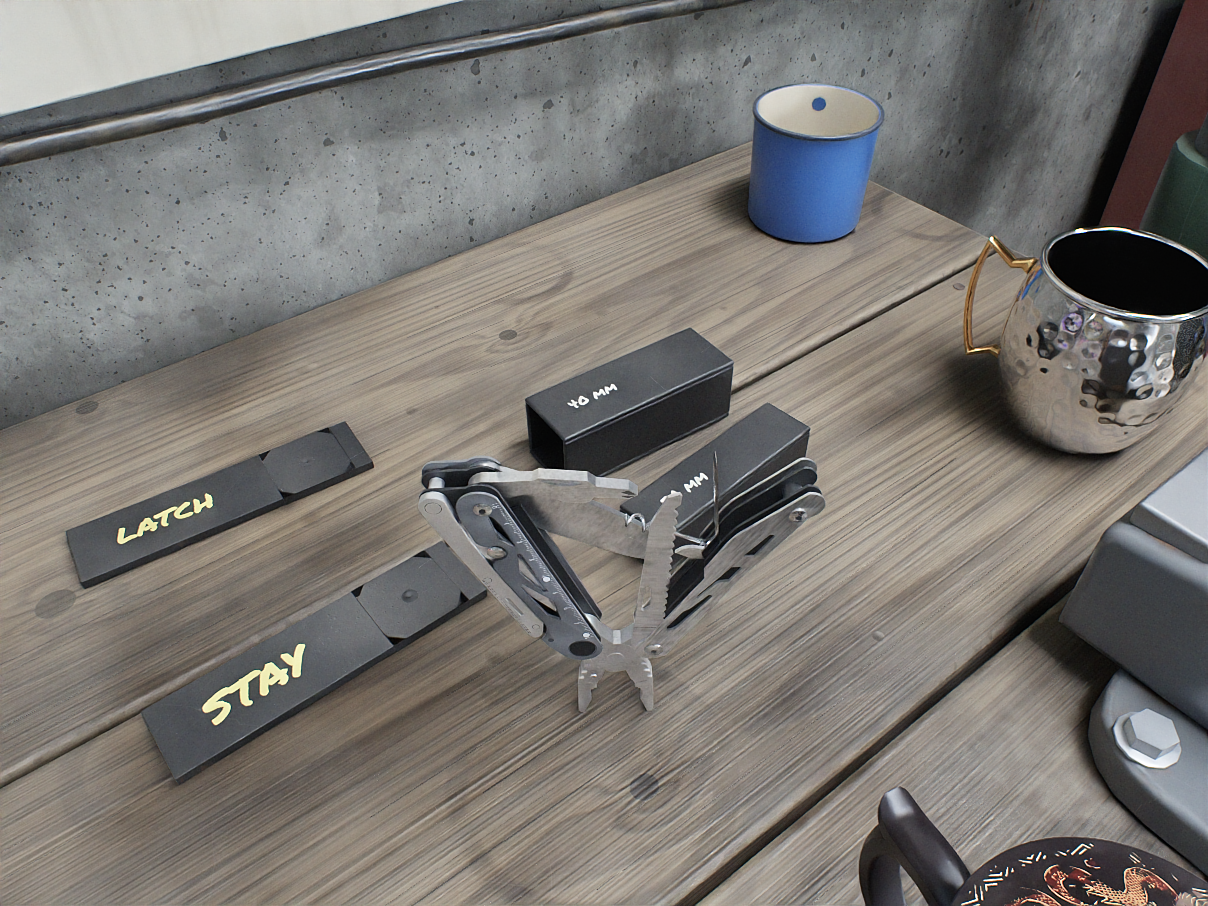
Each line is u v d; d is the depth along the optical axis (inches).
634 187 29.09
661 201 28.43
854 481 19.68
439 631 17.05
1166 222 34.45
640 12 25.15
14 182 18.89
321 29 20.17
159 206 20.90
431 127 23.98
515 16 23.71
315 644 16.62
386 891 13.71
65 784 14.99
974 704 15.79
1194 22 42.45
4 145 17.71
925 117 37.08
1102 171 49.72
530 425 19.78
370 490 19.68
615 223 27.52
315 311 24.46
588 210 28.10
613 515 12.68
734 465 18.36
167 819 14.54
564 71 25.52
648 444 20.04
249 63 20.41
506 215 27.00
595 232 27.16
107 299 21.32
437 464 12.07
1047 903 8.45
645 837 14.24
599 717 15.73
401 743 15.43
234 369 22.73
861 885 11.78
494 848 14.15
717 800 14.65
